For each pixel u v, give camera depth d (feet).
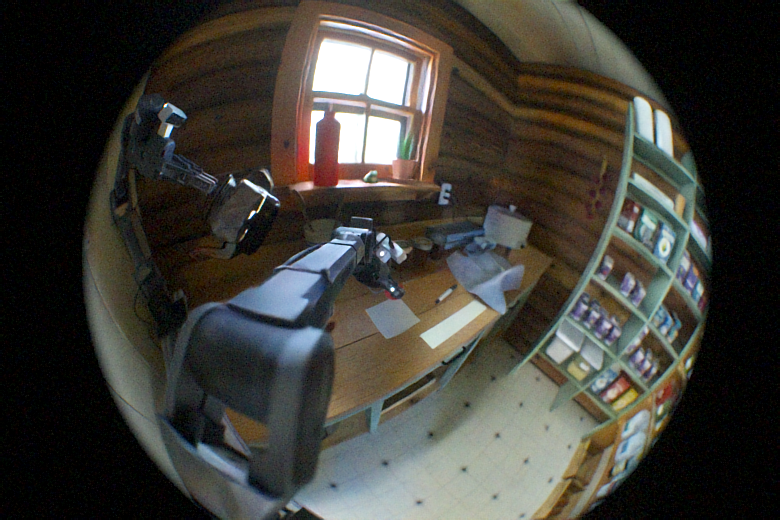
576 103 1.856
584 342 2.573
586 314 2.649
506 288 2.232
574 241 3.044
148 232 0.863
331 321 1.598
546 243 3.638
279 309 0.296
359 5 0.798
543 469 1.536
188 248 1.387
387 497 1.563
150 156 0.249
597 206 2.270
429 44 1.526
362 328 1.588
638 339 1.402
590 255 2.779
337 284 0.557
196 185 0.578
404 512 1.267
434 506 1.369
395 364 1.329
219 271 1.668
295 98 1.328
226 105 0.974
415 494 1.637
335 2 0.649
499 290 2.008
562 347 2.803
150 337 0.632
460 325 1.733
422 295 2.065
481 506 1.190
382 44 1.509
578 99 1.784
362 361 1.314
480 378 3.978
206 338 0.187
